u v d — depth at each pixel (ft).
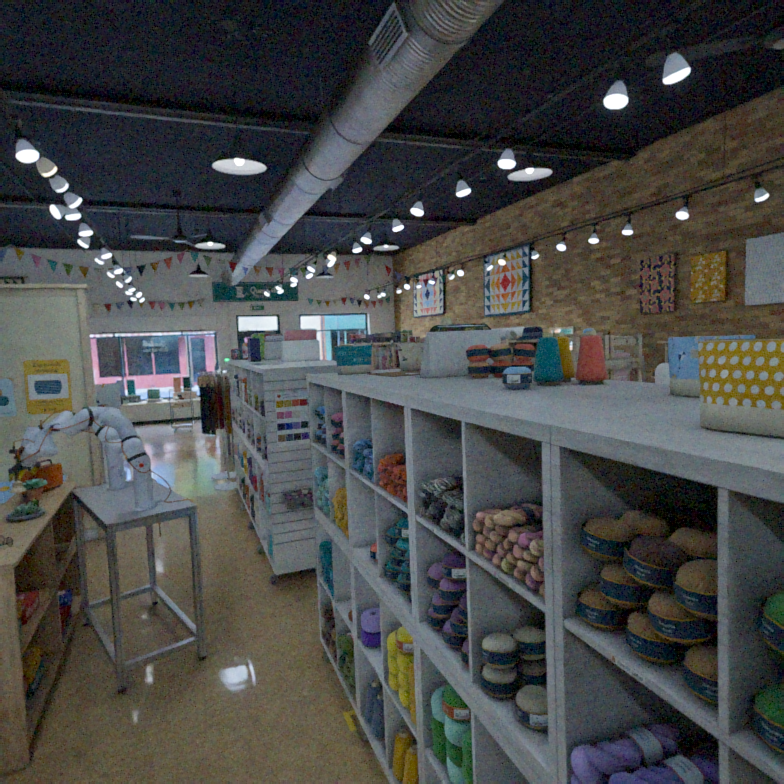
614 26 14.857
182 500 10.905
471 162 25.635
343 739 8.534
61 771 8.215
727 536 2.476
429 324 46.416
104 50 15.050
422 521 5.649
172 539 17.646
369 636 7.960
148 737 8.797
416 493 5.802
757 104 20.018
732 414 3.042
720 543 2.510
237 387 19.643
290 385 13.580
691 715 2.731
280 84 17.246
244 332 48.768
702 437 2.976
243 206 32.063
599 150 24.591
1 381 16.839
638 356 14.065
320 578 10.390
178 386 47.001
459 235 40.601
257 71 16.392
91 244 42.024
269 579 14.060
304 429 13.770
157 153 22.937
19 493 12.034
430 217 36.904
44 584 10.536
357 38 14.828
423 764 6.083
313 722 8.936
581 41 15.512
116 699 9.777
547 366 6.129
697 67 17.445
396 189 29.676
